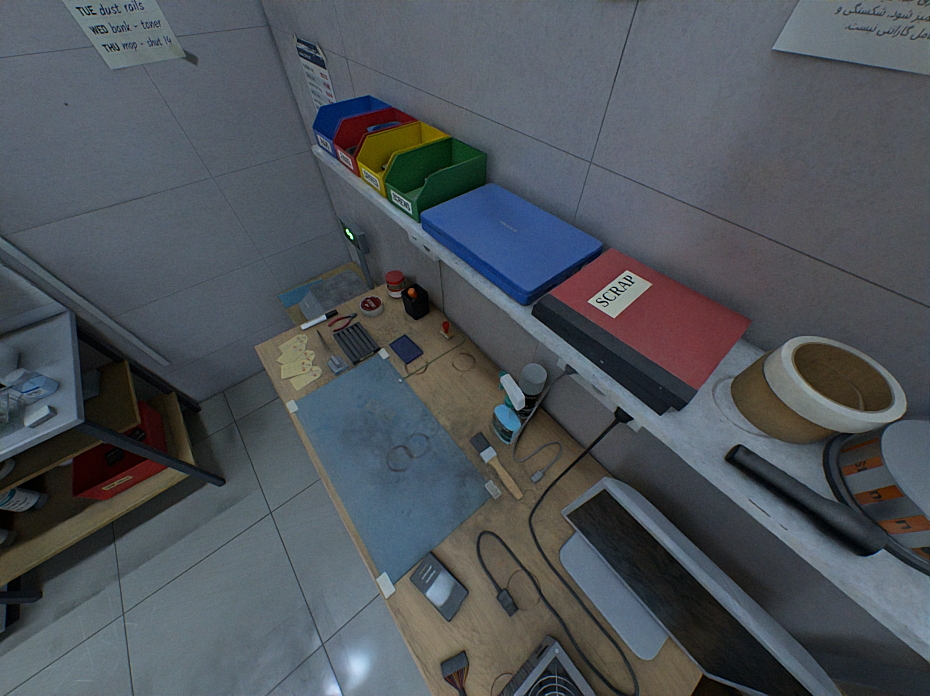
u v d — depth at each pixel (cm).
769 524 29.7
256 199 140.1
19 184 98.5
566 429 91.1
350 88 88.6
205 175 124.4
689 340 36.9
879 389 29.8
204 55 105.4
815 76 26.9
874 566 26.9
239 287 159.1
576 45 39.7
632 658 62.7
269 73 117.8
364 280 174.7
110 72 96.1
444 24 53.5
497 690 60.1
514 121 52.4
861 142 26.8
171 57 101.4
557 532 75.7
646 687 60.3
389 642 123.5
